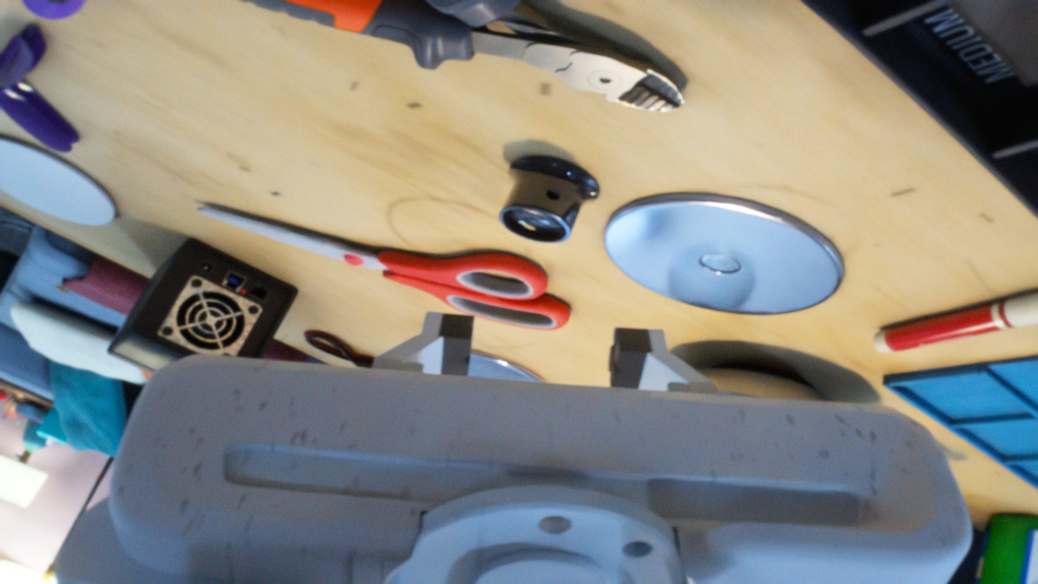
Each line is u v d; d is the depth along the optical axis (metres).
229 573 0.186
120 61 0.391
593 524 0.185
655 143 0.342
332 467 0.208
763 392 0.472
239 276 0.583
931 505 0.201
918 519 0.197
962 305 0.382
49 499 3.687
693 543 0.191
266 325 0.584
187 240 0.566
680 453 0.220
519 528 0.186
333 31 0.331
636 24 0.284
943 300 0.383
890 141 0.299
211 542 0.182
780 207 0.357
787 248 0.376
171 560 0.184
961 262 0.352
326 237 0.510
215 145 0.443
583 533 0.187
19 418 3.691
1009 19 0.230
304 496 0.195
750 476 0.214
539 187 0.368
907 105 0.280
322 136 0.407
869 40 0.232
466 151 0.385
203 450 0.204
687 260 0.410
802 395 0.475
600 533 0.187
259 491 0.195
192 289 0.562
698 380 0.261
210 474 0.198
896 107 0.283
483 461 0.211
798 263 0.384
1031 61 0.241
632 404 0.235
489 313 0.523
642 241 0.406
